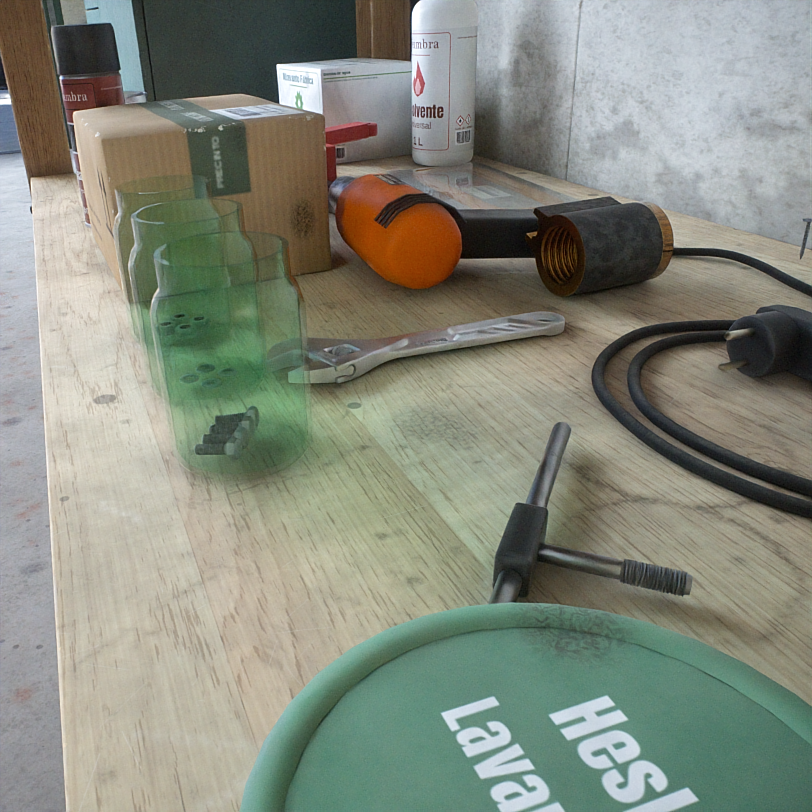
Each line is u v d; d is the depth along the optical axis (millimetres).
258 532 352
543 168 1063
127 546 348
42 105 1180
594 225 572
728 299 580
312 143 646
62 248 818
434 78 1054
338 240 787
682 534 334
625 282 600
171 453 420
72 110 834
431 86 1060
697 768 146
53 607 560
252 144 629
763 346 449
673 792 142
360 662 173
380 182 668
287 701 265
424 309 596
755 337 453
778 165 720
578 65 956
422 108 1081
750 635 280
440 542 338
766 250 680
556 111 1013
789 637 278
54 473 408
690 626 286
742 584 304
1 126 3330
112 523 365
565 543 333
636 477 375
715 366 479
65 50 806
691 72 794
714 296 587
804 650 273
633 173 901
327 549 338
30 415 838
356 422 440
